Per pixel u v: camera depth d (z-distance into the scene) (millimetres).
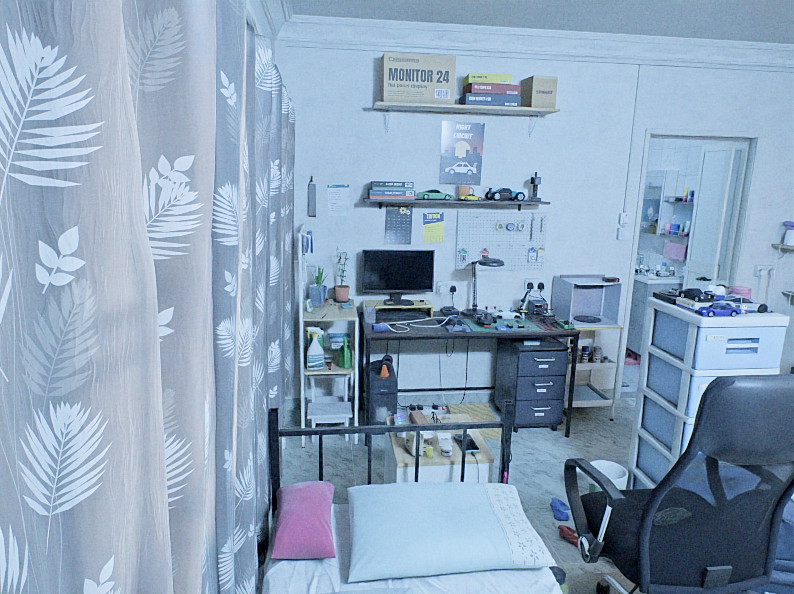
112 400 506
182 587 766
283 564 1712
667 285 4891
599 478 1792
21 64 394
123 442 529
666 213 5148
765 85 3983
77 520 490
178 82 623
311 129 3642
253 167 1547
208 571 999
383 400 3596
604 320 3941
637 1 2983
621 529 1868
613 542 1822
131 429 542
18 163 405
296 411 4012
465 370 4161
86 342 469
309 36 3494
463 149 3799
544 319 3731
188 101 633
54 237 433
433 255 3801
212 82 646
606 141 3920
